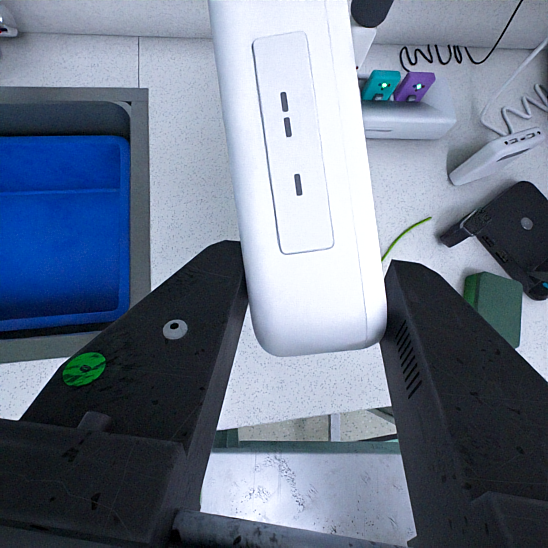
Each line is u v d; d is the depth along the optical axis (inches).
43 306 21.28
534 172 20.33
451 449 2.33
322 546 1.98
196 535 1.99
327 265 3.53
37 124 18.80
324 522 13.45
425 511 2.58
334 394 15.44
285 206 3.48
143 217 16.38
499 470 2.23
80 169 21.37
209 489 13.23
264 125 3.47
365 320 3.56
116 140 19.48
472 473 2.20
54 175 21.65
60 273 21.93
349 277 3.52
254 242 3.60
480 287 16.44
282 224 3.48
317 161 3.45
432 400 2.69
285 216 3.48
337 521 13.52
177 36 19.38
